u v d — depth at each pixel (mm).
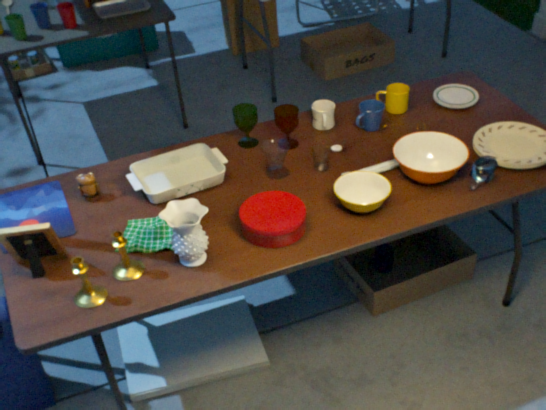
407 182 2319
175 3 5197
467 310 2809
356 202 2246
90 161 3723
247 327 2739
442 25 4706
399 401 2505
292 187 2330
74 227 2228
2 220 2272
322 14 4928
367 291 2760
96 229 2220
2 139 3927
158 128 3931
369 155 2444
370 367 2623
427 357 2644
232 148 2518
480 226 3181
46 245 2050
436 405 2485
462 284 2917
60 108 4148
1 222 2265
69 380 2649
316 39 4389
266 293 2936
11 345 2316
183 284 2017
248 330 2728
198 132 3879
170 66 4469
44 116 4089
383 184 2216
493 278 2934
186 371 2594
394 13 4881
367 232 2144
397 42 4556
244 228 2117
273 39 4553
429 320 2780
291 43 4622
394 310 2829
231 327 2743
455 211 2197
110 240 2177
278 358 2677
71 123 4017
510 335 2703
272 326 2798
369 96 2738
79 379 2650
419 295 2849
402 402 2501
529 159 2335
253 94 4156
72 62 4515
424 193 2271
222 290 2006
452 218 2189
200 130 3894
